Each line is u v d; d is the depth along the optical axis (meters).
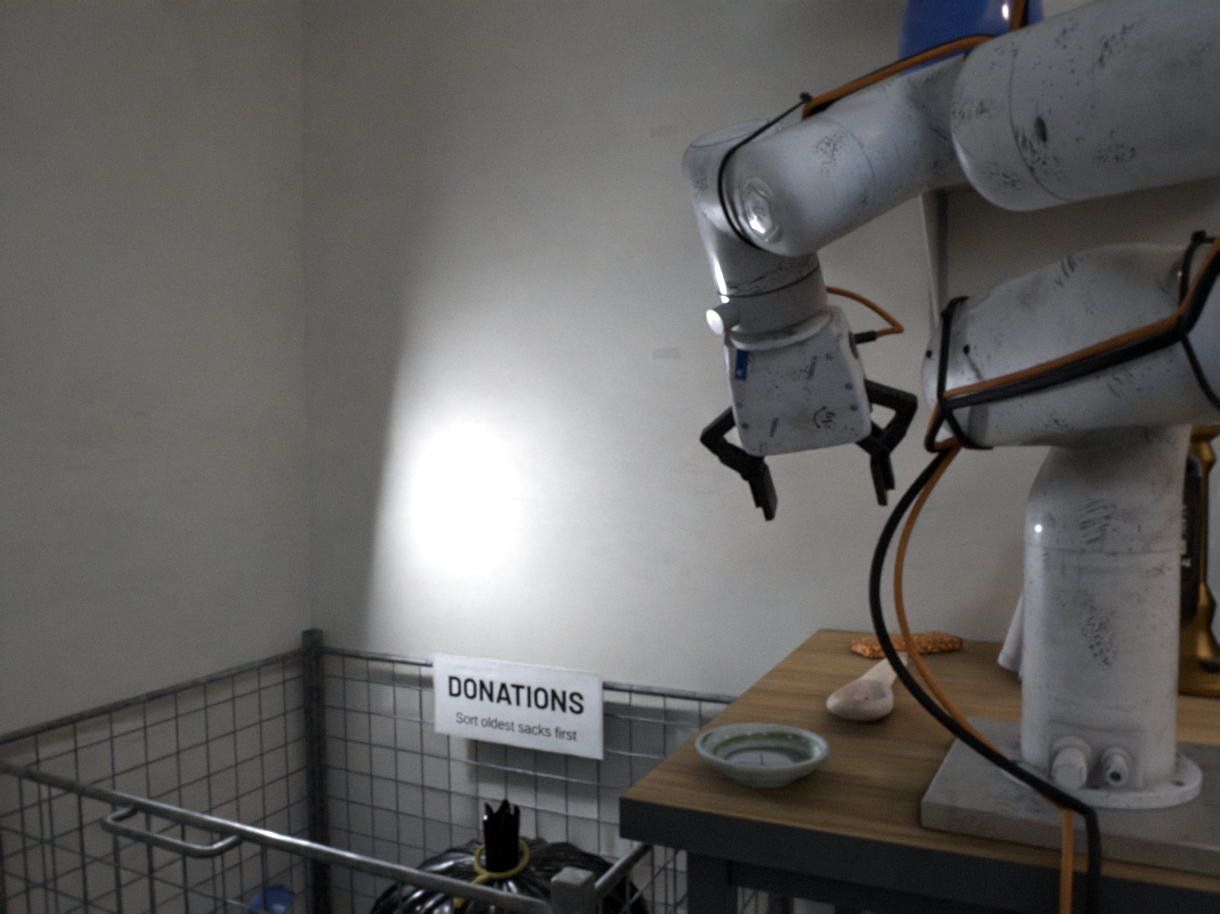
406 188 1.432
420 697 1.413
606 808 1.321
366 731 1.504
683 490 1.254
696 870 0.652
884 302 1.133
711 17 1.213
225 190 1.379
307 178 1.518
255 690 1.399
